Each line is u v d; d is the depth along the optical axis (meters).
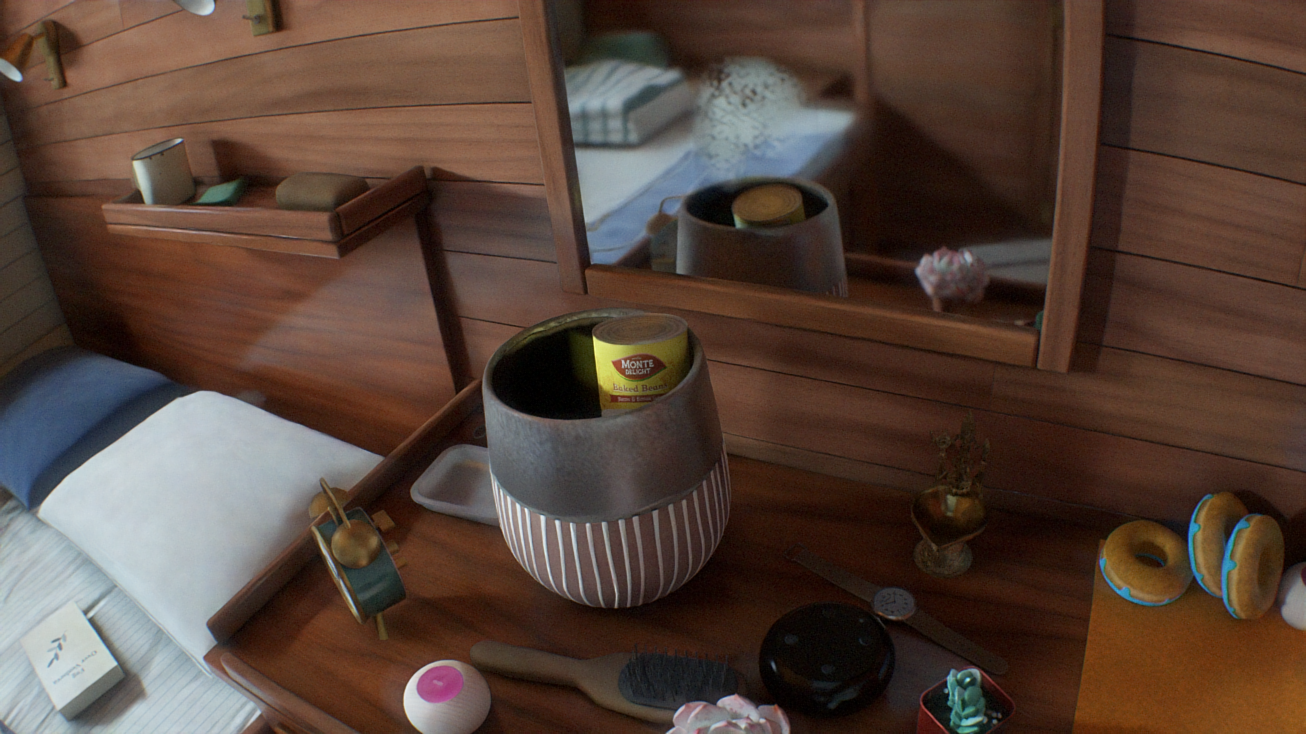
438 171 0.902
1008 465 0.750
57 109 1.294
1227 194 0.522
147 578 0.897
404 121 0.887
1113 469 0.693
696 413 0.636
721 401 0.881
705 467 0.656
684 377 0.668
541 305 0.932
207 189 1.103
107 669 0.849
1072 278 0.608
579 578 0.657
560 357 0.754
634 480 0.616
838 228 0.703
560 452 0.604
